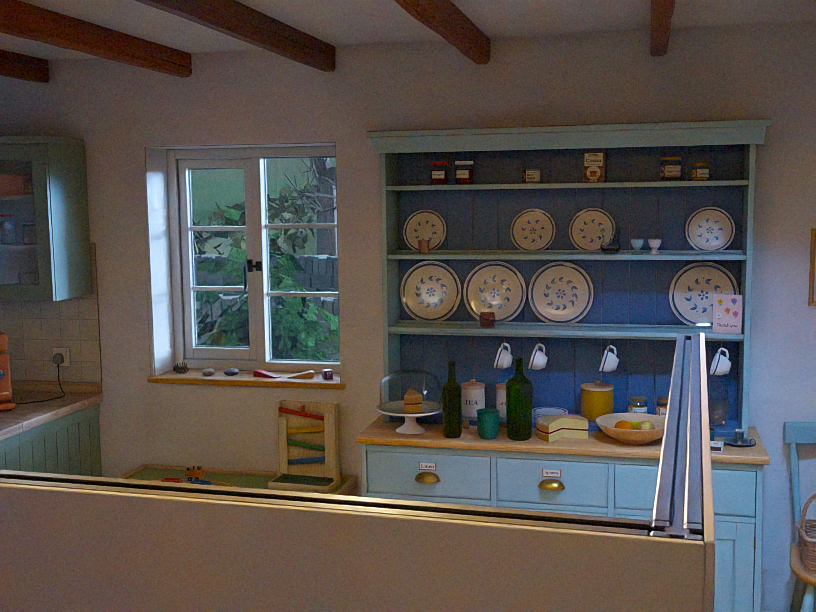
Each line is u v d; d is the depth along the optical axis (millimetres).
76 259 4436
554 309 4046
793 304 3864
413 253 4076
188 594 649
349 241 4263
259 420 4462
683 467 728
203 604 647
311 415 4259
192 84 4350
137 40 3880
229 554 637
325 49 4048
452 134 3843
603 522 591
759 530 3542
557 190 4014
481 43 3816
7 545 686
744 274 3746
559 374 4100
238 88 4303
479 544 588
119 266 4539
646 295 3979
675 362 1135
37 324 4660
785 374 3901
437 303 4163
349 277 4281
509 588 586
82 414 4499
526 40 3987
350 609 617
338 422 4263
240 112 4313
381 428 3981
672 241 3931
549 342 4095
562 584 576
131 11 3343
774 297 3877
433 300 4167
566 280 4037
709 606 560
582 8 3387
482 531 586
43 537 676
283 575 628
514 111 4032
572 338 4070
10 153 4238
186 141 4390
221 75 4313
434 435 3854
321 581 621
